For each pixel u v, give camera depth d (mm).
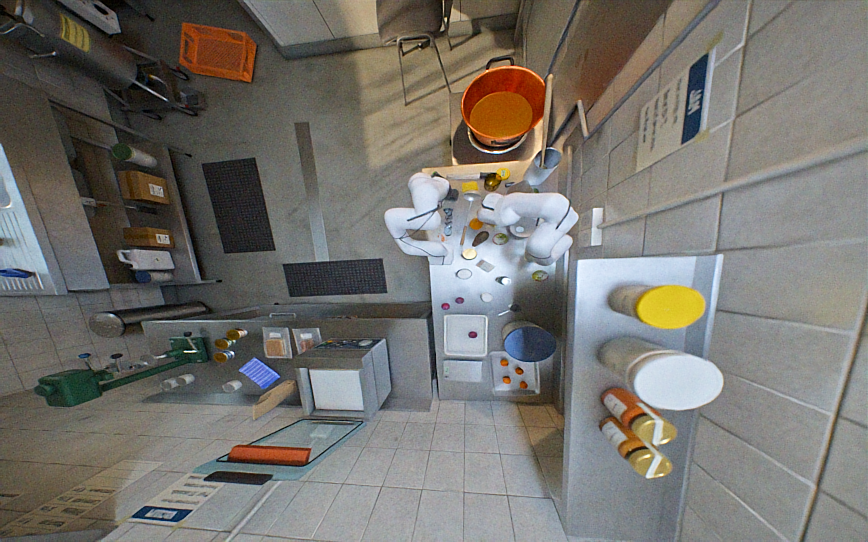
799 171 273
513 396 1118
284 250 2003
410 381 1158
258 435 963
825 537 265
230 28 1719
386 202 1842
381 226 1881
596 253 704
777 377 300
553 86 966
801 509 283
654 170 478
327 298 2047
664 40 442
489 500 663
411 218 559
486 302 1045
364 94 1712
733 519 359
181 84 1829
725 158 349
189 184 1977
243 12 1690
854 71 232
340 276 1991
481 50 1588
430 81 1654
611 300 407
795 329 282
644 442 386
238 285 2111
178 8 1728
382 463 803
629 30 528
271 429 998
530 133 1025
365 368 880
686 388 325
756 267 317
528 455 820
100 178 1764
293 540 579
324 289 2028
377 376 988
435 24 1185
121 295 1845
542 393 1100
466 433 936
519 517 616
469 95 905
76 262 1324
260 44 1719
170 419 1091
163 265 1837
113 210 1822
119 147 1614
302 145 1822
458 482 722
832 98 246
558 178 915
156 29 1771
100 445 933
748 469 337
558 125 933
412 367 1142
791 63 275
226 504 676
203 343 1233
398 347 1130
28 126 1195
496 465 780
